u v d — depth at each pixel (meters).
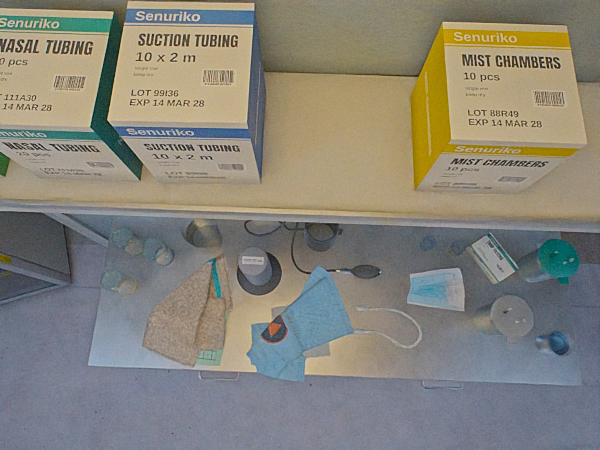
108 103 0.555
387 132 0.698
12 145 0.566
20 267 1.843
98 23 0.555
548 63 0.536
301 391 2.112
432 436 2.052
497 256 1.363
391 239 1.431
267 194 0.666
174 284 1.388
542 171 0.580
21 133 0.533
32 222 2.044
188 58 0.515
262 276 1.247
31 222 2.035
